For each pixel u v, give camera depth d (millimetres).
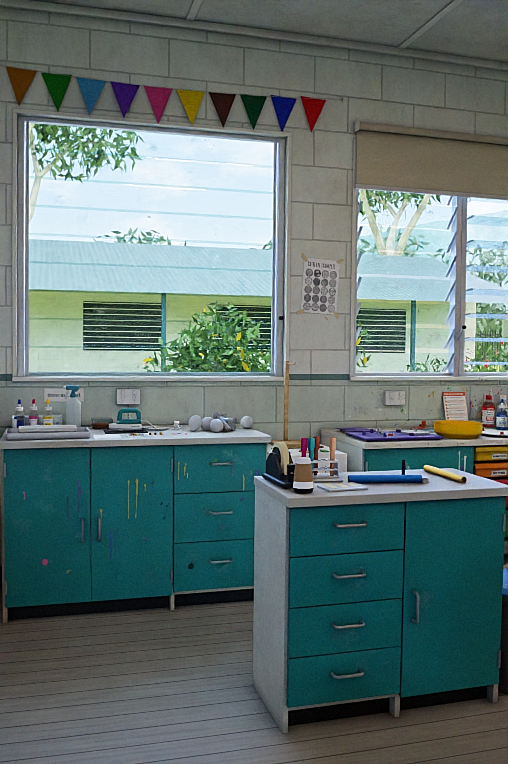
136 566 3291
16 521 3141
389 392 4147
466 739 2257
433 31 3855
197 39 3792
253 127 3876
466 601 2423
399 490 2349
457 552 2404
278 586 2329
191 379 3853
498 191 4287
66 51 3621
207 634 3083
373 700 2415
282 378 3987
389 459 3567
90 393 3737
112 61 3683
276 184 4032
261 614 2515
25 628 3114
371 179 4069
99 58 3665
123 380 3759
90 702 2473
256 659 2577
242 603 3463
